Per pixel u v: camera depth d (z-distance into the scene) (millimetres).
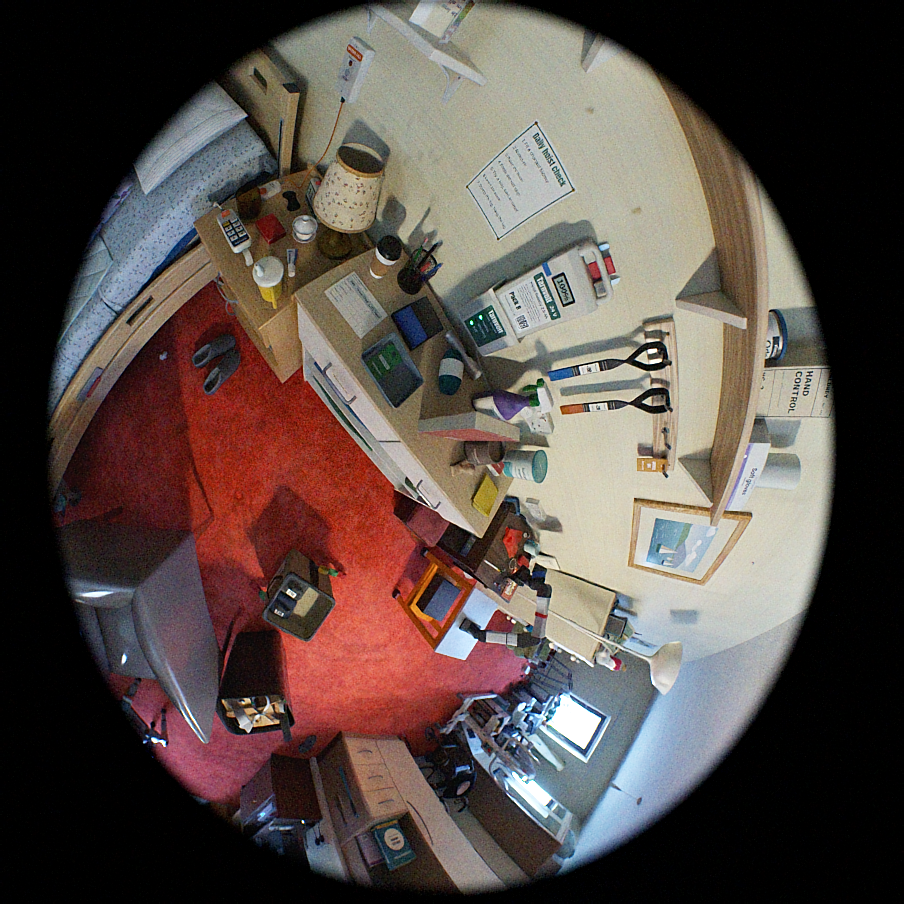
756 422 149
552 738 2084
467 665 1967
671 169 101
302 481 1100
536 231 335
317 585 896
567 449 708
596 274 305
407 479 1091
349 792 606
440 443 635
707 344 221
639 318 309
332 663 1131
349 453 1268
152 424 554
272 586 845
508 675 2577
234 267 359
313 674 1037
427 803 703
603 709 1972
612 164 159
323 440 1172
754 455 150
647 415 418
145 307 288
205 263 425
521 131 196
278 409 1011
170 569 349
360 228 423
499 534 1157
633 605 1088
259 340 671
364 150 286
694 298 193
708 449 314
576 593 1317
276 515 1005
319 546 1150
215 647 498
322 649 1102
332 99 221
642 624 1185
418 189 390
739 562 315
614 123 106
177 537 449
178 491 656
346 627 1220
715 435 280
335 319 446
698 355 247
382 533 1400
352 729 1143
